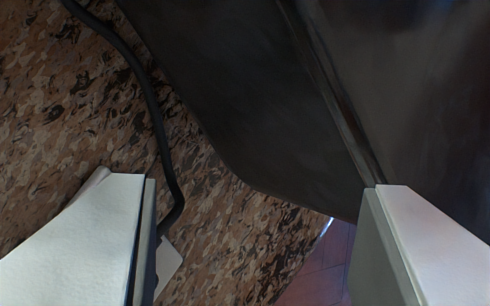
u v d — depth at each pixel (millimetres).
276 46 237
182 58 296
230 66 272
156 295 378
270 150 309
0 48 298
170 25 279
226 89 290
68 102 327
